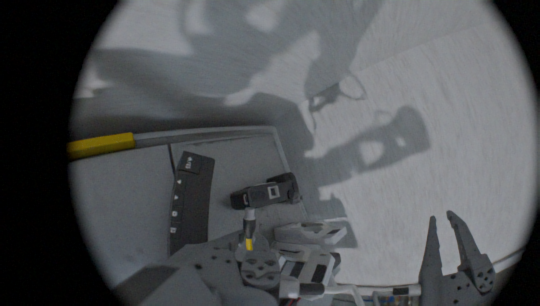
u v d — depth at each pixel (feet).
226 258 0.176
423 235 0.924
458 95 0.660
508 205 0.421
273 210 0.916
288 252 0.705
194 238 0.313
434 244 0.281
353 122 1.145
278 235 0.818
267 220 0.846
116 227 0.196
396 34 0.603
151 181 0.386
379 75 0.964
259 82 0.765
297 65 0.736
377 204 1.135
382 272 1.161
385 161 1.058
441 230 0.830
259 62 0.597
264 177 0.951
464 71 0.584
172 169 0.486
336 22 0.474
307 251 0.665
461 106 0.663
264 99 1.002
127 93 0.284
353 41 0.635
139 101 0.368
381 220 1.129
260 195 0.633
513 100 0.339
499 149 0.496
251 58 0.547
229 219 0.646
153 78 0.334
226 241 0.293
